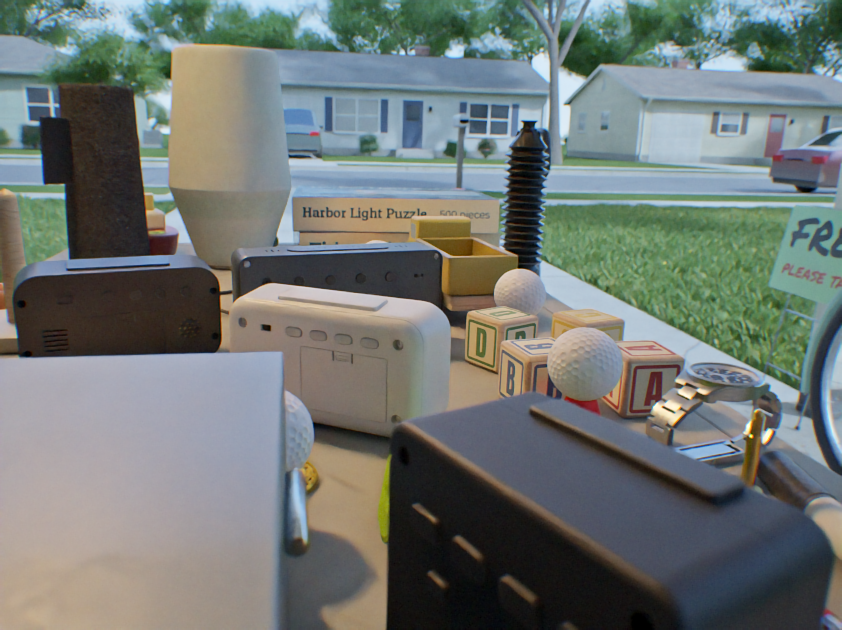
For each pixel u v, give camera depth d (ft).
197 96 2.602
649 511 0.471
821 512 0.999
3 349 1.720
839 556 0.948
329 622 0.816
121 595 0.389
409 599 0.629
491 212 3.012
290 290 1.367
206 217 2.719
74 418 0.622
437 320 1.282
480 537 0.525
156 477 0.521
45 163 2.413
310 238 2.925
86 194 2.522
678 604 0.386
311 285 1.715
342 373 1.289
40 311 1.521
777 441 1.349
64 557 0.422
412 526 0.599
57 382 0.708
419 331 1.227
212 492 0.502
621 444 0.555
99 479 0.516
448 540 0.563
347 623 0.815
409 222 2.980
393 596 0.654
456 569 0.558
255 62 2.636
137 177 2.622
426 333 1.236
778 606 0.429
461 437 0.578
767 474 1.135
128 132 2.556
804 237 7.871
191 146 2.641
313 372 1.313
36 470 0.527
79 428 0.602
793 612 0.443
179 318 1.659
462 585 0.554
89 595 0.388
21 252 1.812
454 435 0.581
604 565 0.421
